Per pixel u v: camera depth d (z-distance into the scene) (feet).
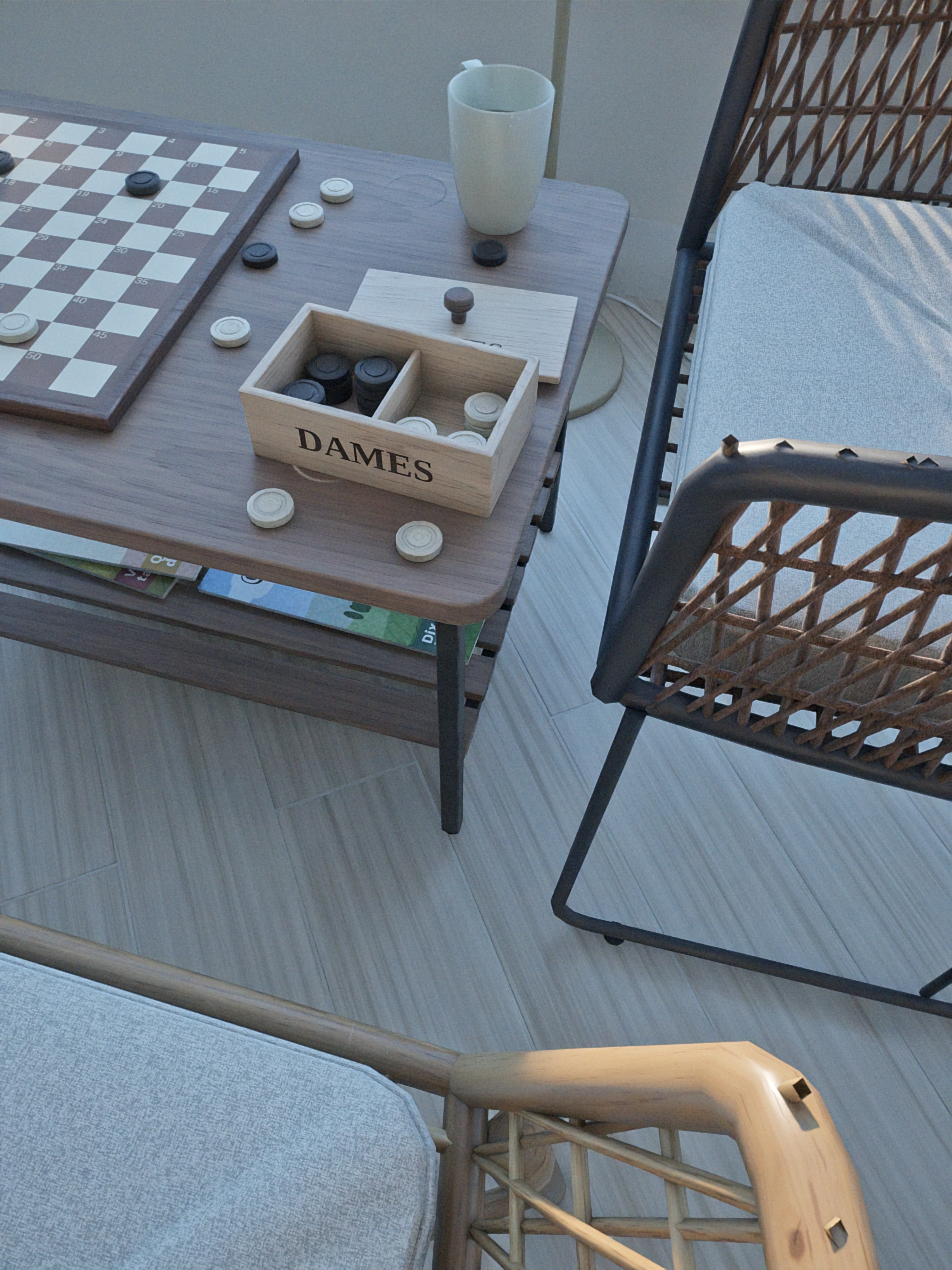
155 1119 1.201
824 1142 0.714
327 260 2.480
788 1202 0.687
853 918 2.859
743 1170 2.454
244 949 2.764
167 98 4.603
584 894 2.885
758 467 1.165
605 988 2.721
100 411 2.044
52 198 2.543
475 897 2.872
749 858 2.966
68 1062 1.240
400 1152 1.183
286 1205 1.137
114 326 2.219
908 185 2.659
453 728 2.415
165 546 1.913
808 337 2.197
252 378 1.915
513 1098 1.223
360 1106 1.214
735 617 1.527
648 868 2.940
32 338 2.186
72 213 2.501
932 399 2.104
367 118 4.410
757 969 2.716
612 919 2.841
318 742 3.180
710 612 1.516
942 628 1.351
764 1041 2.644
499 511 1.956
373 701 2.738
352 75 4.268
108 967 1.548
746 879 2.925
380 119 4.397
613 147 4.209
